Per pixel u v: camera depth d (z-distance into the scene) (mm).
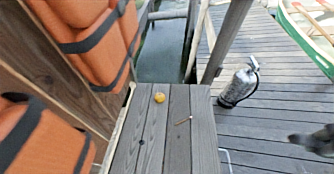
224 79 1419
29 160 139
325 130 155
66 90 333
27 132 132
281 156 923
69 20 197
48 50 276
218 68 756
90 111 442
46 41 270
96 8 230
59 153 176
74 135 204
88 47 225
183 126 628
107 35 274
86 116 423
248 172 889
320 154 154
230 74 1448
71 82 347
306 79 1246
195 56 1677
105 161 1104
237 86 957
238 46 1718
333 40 1553
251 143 993
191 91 750
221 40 628
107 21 261
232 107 1125
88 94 423
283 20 1962
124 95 754
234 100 1075
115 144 661
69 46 220
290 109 1099
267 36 1740
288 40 1622
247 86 917
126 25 374
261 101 1188
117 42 323
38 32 253
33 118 138
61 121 181
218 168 500
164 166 537
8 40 208
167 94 767
